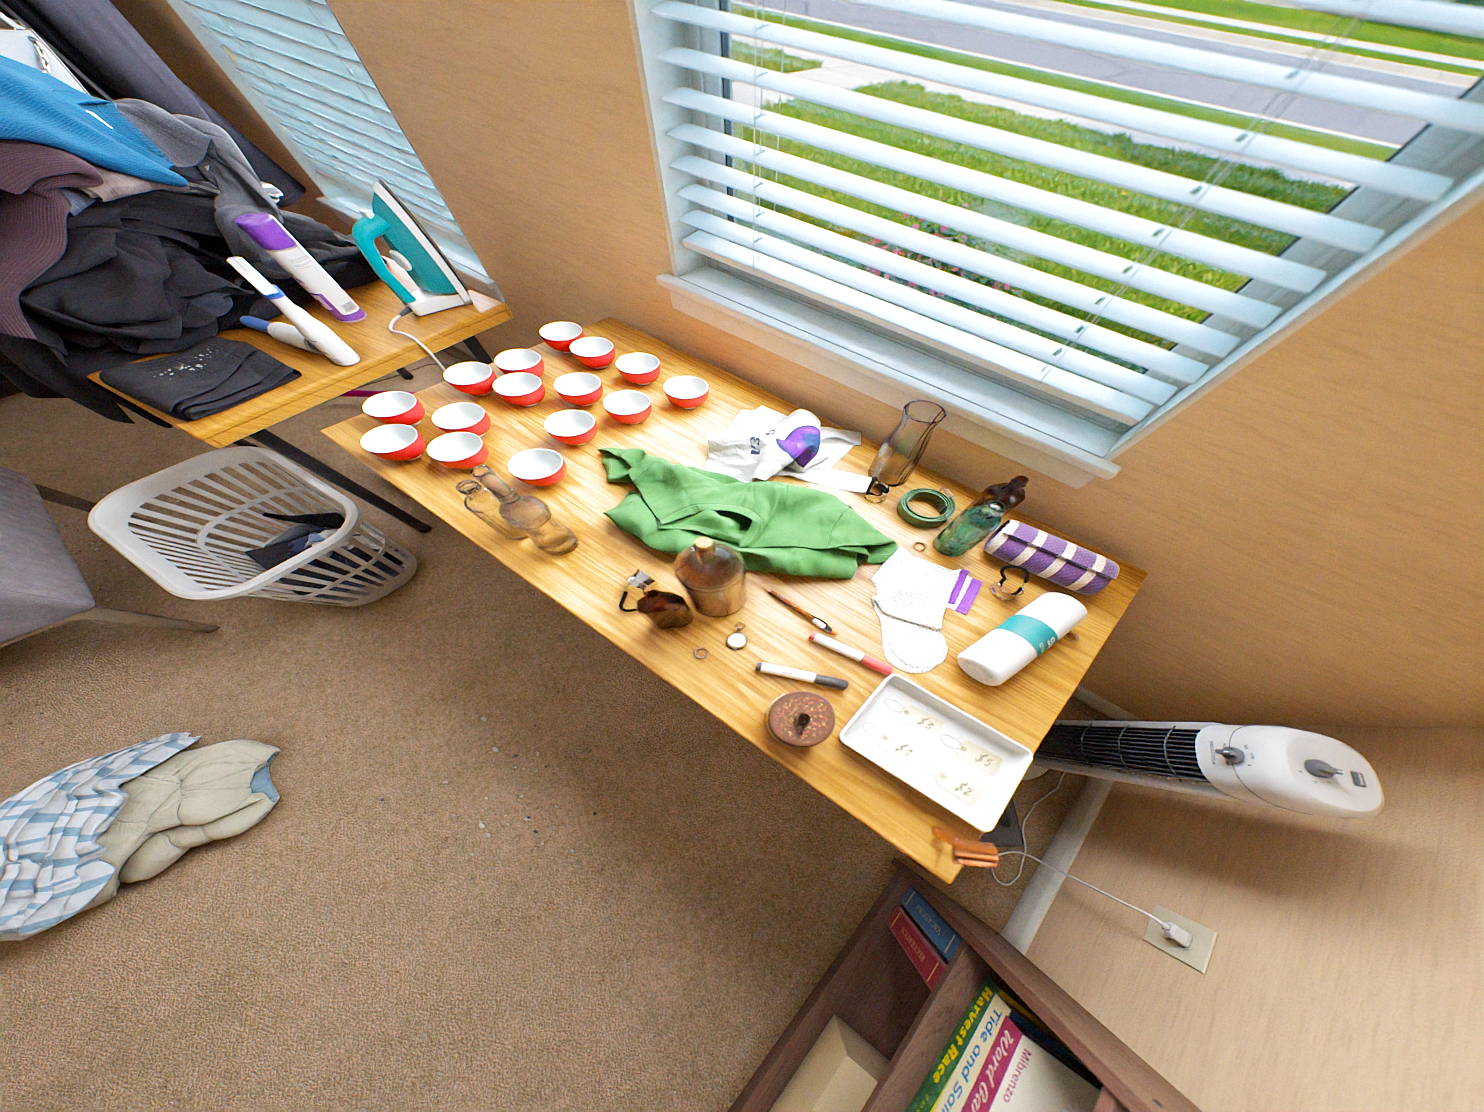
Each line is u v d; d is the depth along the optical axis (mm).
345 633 1349
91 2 1075
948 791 570
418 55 812
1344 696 794
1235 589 742
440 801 1133
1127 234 477
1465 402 425
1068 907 992
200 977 938
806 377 918
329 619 1369
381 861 1061
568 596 688
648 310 1039
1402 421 461
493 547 726
